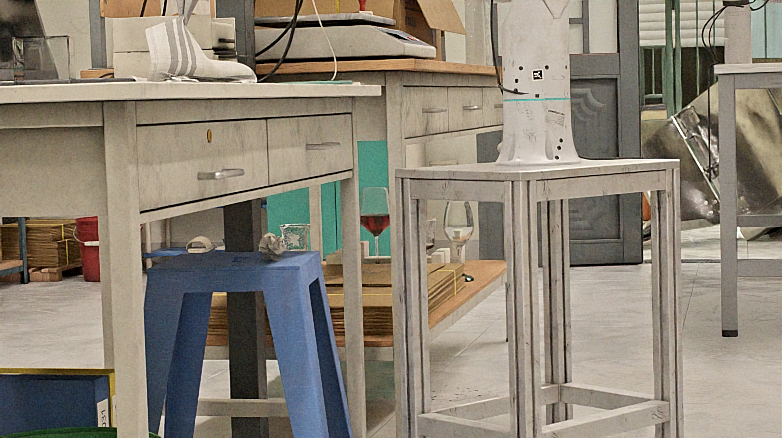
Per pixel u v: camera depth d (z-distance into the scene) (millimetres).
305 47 3086
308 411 2570
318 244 4678
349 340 2930
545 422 3431
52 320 5342
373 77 3076
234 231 3048
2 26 2563
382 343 3113
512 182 2649
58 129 1885
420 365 2881
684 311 5105
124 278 1850
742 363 4102
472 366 4175
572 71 6443
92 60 3211
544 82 2818
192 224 7009
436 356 4355
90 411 2324
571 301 5434
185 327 2889
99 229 3024
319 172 2670
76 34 7061
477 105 3965
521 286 2643
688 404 3584
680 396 2941
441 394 3792
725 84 4491
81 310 5585
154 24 2798
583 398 3087
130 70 2815
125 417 1864
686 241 7494
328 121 2732
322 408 2594
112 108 1837
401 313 2877
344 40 3067
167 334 2597
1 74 2513
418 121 3243
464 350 4444
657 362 2938
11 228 6626
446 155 6728
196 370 2905
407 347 2880
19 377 2397
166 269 2603
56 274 6544
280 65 3074
